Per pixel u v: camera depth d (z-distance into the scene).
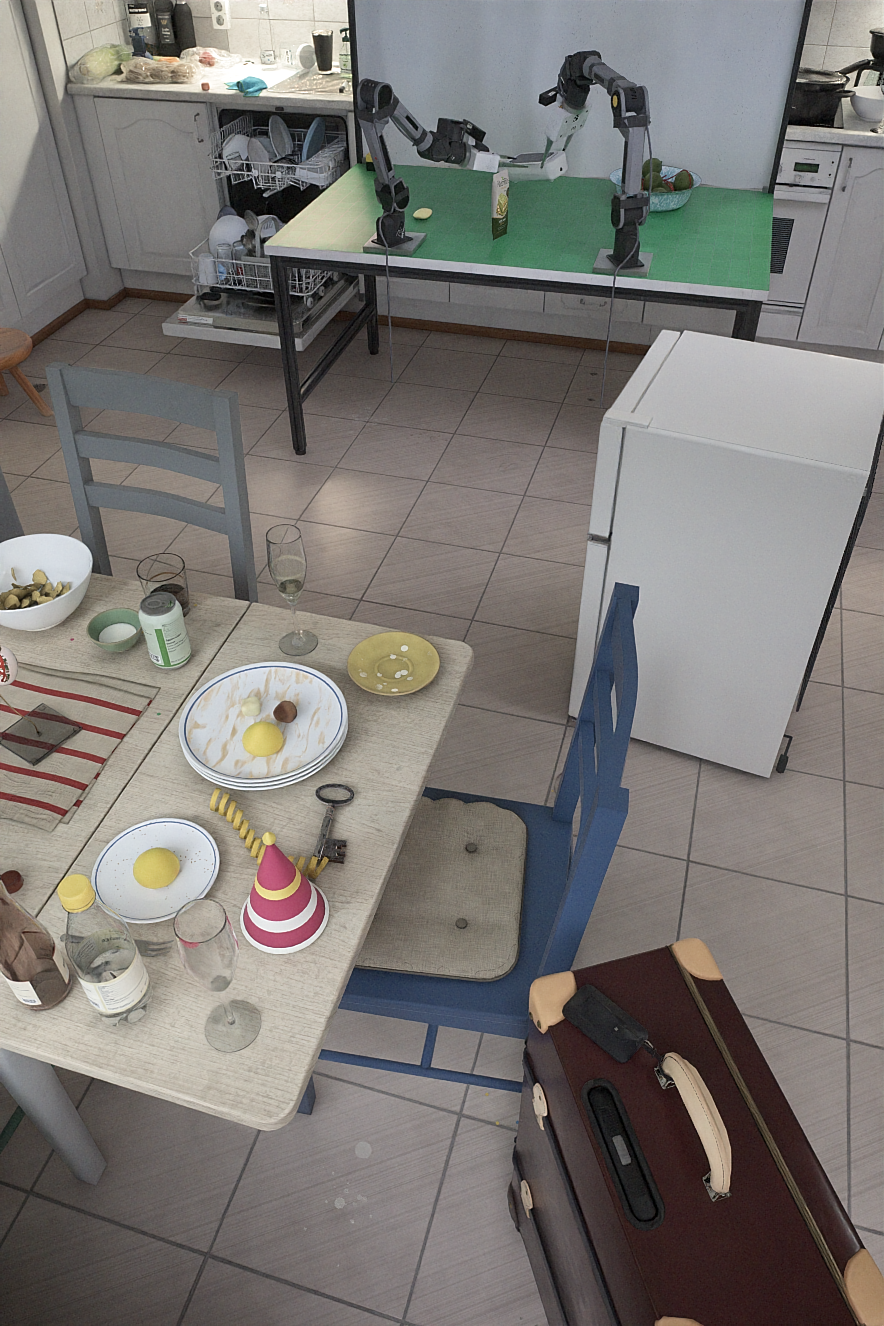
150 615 1.457
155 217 4.167
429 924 1.484
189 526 3.130
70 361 4.035
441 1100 1.765
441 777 2.337
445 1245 1.588
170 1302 1.529
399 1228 1.608
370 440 3.525
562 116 2.820
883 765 2.351
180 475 3.360
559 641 2.699
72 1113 1.526
